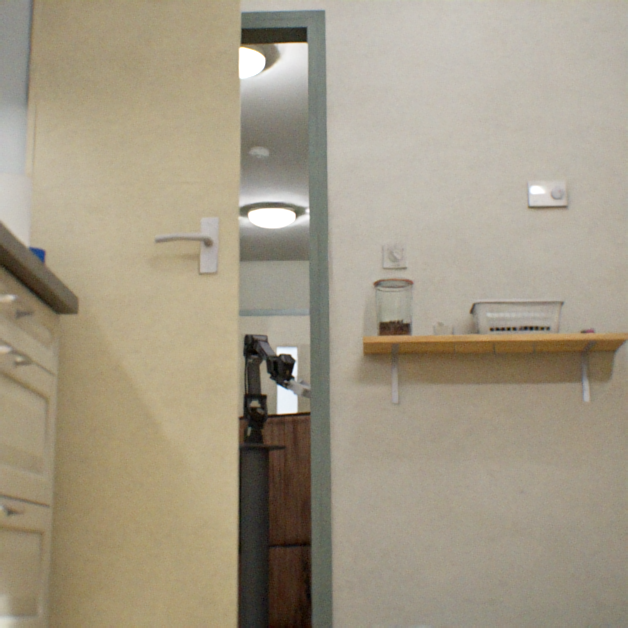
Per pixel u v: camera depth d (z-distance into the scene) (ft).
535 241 14.277
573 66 14.747
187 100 10.663
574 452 13.699
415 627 11.484
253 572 16.517
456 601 13.399
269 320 31.516
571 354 13.952
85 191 10.551
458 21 14.959
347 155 14.641
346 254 14.362
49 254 10.448
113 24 10.890
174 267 10.327
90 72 10.802
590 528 13.501
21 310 8.993
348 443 13.855
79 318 10.296
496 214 14.376
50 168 10.627
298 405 30.960
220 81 10.678
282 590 20.595
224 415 10.003
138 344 10.201
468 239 14.325
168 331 10.205
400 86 14.806
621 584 13.348
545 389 13.877
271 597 20.656
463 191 14.462
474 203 14.421
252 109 21.674
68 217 10.510
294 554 20.636
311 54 14.920
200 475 9.908
